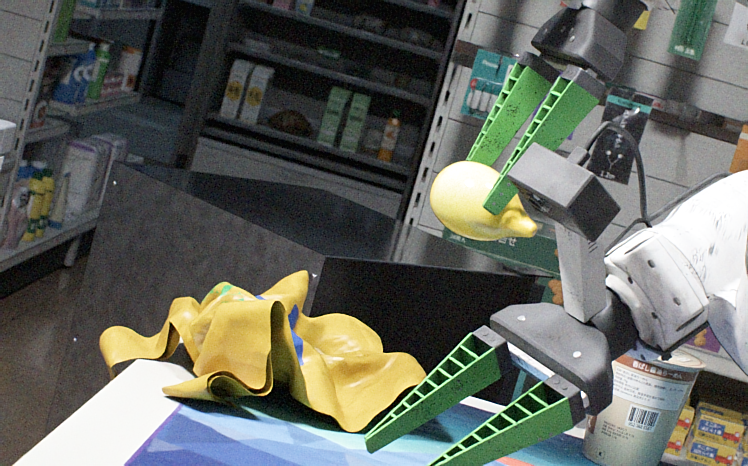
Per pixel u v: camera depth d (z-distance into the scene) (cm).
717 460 313.3
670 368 151.7
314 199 282.3
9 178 435.4
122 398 134.1
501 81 309.9
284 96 762.9
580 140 330.3
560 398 124.6
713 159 328.6
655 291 126.5
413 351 251.7
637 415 152.7
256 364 138.5
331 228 257.4
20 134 431.5
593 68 138.3
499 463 145.9
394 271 243.7
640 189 132.0
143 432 127.0
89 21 1056.1
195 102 793.8
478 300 258.6
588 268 126.3
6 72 429.8
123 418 129.0
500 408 166.5
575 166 121.1
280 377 143.3
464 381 129.2
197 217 250.8
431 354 254.8
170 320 146.4
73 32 602.1
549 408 123.4
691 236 131.5
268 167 717.5
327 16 756.9
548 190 121.2
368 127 743.8
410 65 756.5
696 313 124.5
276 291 157.3
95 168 531.6
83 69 529.6
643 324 129.4
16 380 398.9
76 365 267.0
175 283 253.0
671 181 329.8
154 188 257.7
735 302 130.5
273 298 153.0
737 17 304.4
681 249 130.4
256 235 242.4
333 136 721.8
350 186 715.6
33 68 429.0
